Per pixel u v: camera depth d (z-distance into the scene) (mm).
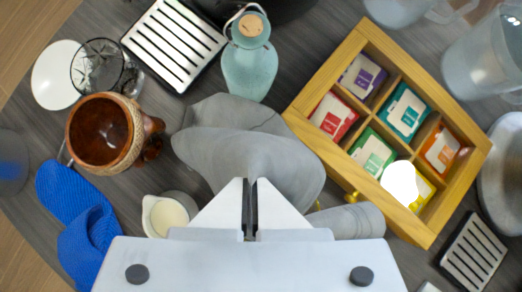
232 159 183
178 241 92
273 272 83
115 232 486
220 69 531
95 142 370
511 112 540
